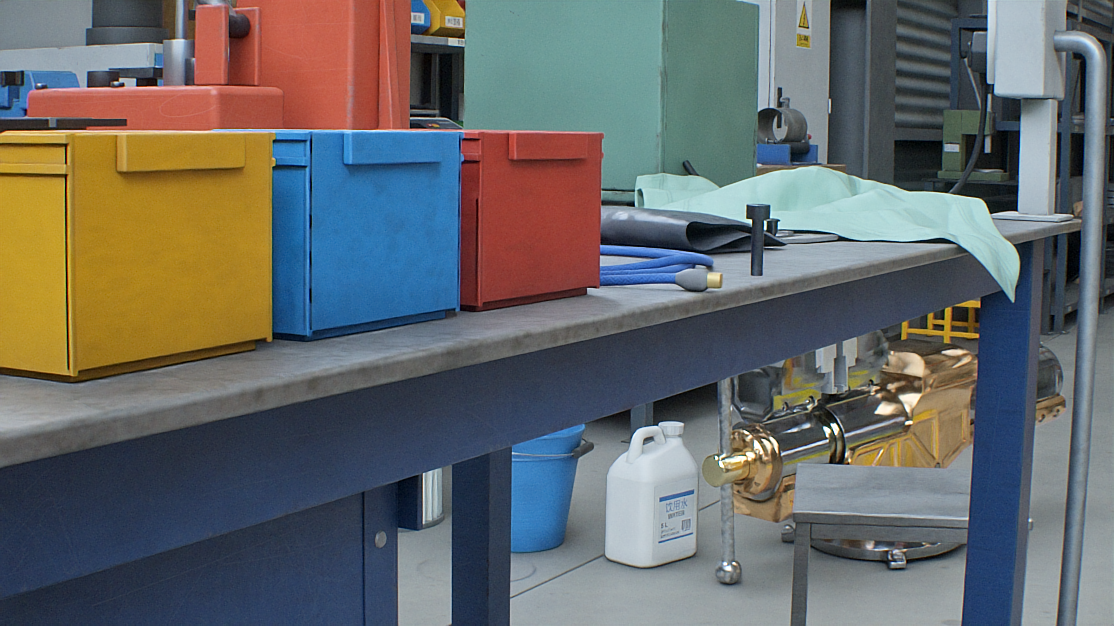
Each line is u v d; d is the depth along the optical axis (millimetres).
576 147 735
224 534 611
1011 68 1482
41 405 448
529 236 715
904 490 2197
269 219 562
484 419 692
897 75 9801
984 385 1544
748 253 1038
